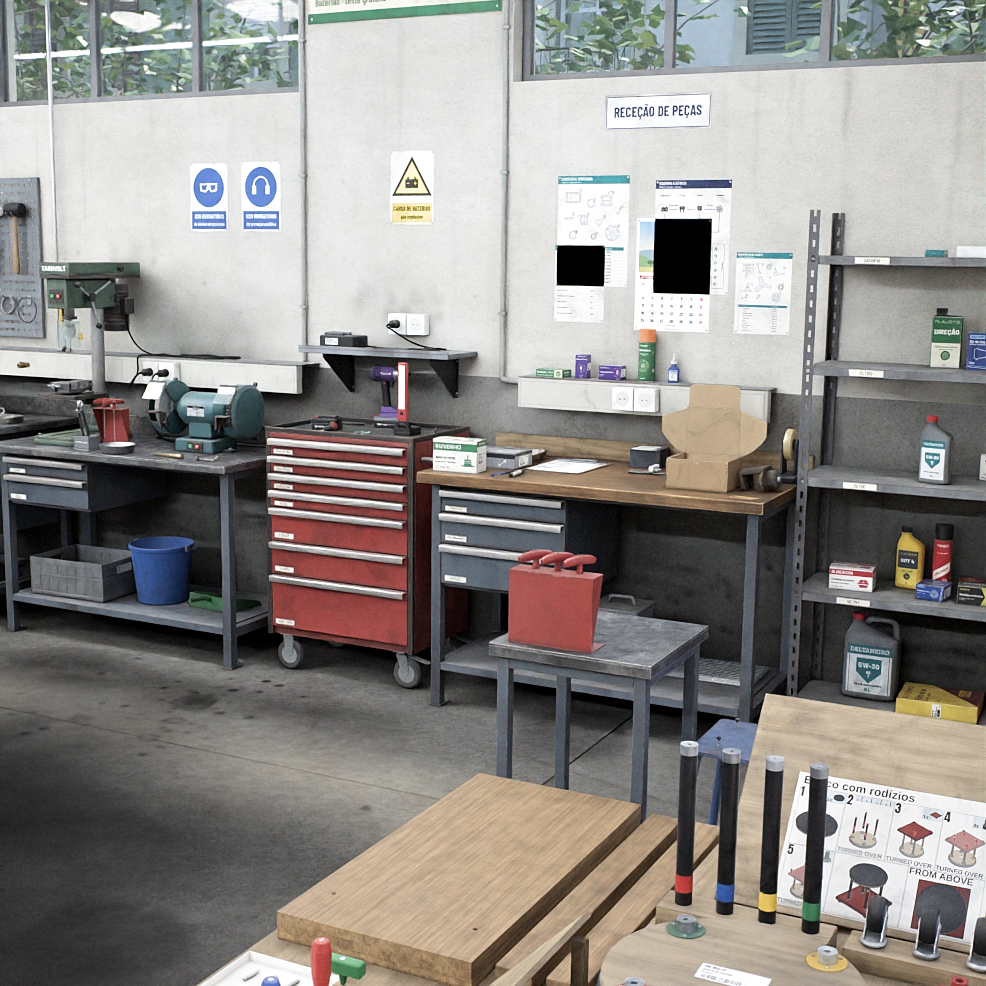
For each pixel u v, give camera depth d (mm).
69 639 6202
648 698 3159
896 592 4911
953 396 4920
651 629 3420
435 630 5316
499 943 2493
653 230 5323
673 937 1866
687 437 5009
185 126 6222
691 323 5309
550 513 5030
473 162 5620
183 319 6378
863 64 4973
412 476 5368
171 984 3293
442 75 5626
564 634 3229
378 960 2487
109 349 6597
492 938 2483
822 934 1951
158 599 6106
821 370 4767
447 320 5773
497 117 5545
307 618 5683
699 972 1775
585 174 5415
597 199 5406
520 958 2434
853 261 4667
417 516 5424
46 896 3731
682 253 5285
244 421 5861
